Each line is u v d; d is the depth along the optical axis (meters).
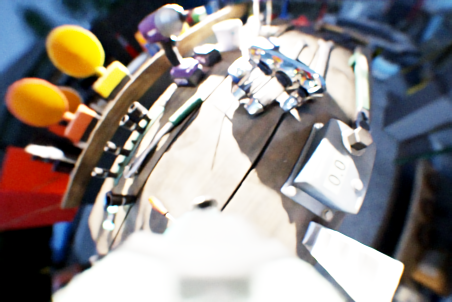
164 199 0.271
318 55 0.289
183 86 0.389
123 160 0.359
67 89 0.308
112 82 0.343
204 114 0.318
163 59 0.395
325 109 0.230
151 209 0.272
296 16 1.829
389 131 0.660
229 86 0.331
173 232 0.076
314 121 0.231
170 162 0.299
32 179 0.302
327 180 0.133
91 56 0.236
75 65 0.210
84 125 0.321
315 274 0.424
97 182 0.420
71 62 0.195
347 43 0.253
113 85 0.352
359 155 0.125
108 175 0.310
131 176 0.294
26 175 0.272
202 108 0.328
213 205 0.119
